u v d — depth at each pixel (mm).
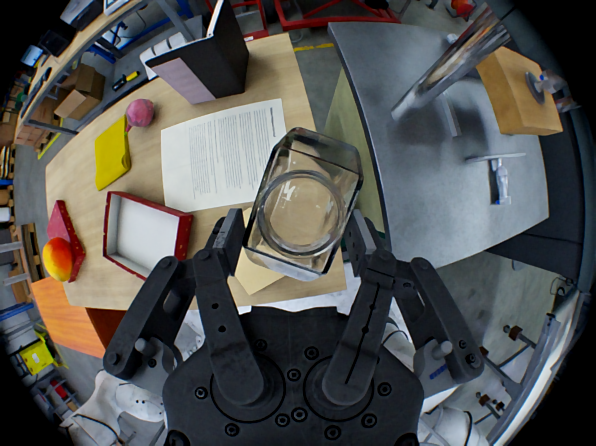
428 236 362
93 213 429
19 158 1503
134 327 54
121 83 985
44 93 492
